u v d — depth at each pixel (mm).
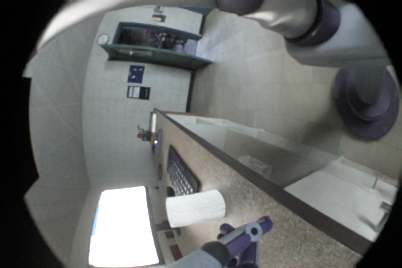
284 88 1066
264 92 1283
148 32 9121
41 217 435
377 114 316
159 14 2236
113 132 2544
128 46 1600
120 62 2238
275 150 668
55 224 665
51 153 985
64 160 1356
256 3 146
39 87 593
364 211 93
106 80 2197
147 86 2668
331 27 122
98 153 2448
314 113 823
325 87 719
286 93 1051
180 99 3088
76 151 1854
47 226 475
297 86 945
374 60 83
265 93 1272
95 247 255
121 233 369
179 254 1510
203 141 378
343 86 559
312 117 840
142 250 322
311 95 836
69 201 1274
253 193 179
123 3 92
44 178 736
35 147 622
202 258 62
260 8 158
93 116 2238
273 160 675
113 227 384
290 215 121
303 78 883
